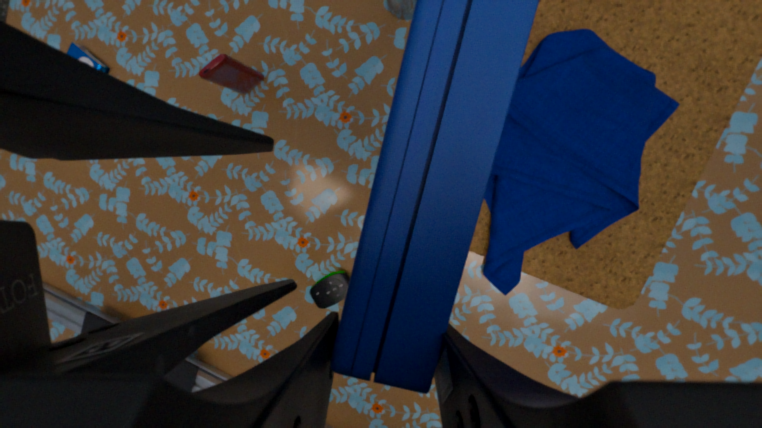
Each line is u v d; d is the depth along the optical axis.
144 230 0.544
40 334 0.114
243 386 0.074
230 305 0.108
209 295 0.533
